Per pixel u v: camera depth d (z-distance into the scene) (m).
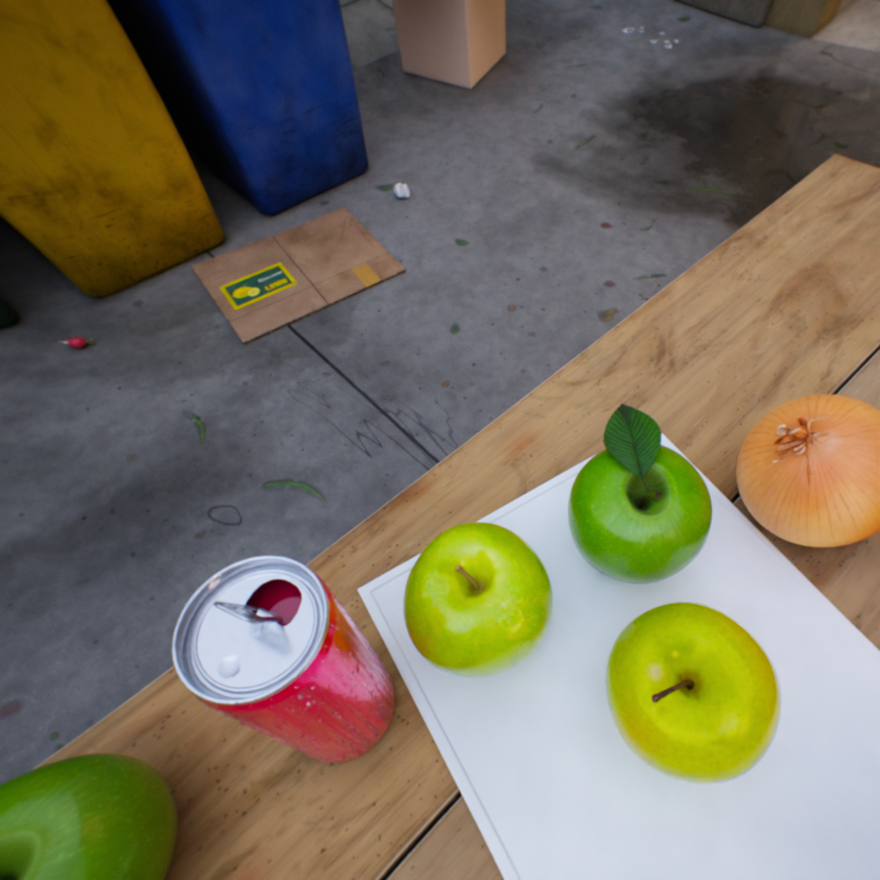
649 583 0.344
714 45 2.414
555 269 1.708
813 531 0.314
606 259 1.729
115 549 1.231
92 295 1.625
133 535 1.248
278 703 0.193
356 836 0.279
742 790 0.286
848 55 2.294
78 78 1.387
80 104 1.406
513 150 2.053
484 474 0.389
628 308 1.614
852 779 0.289
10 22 1.319
